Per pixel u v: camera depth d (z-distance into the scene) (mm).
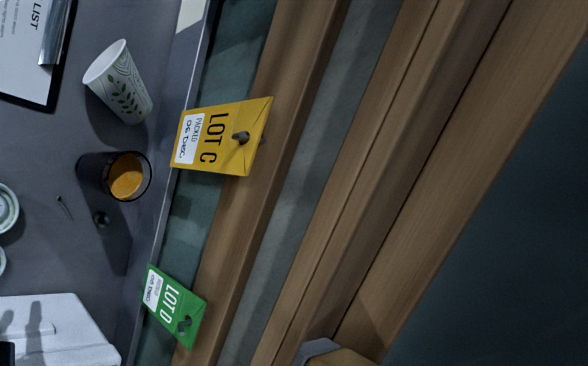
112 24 392
